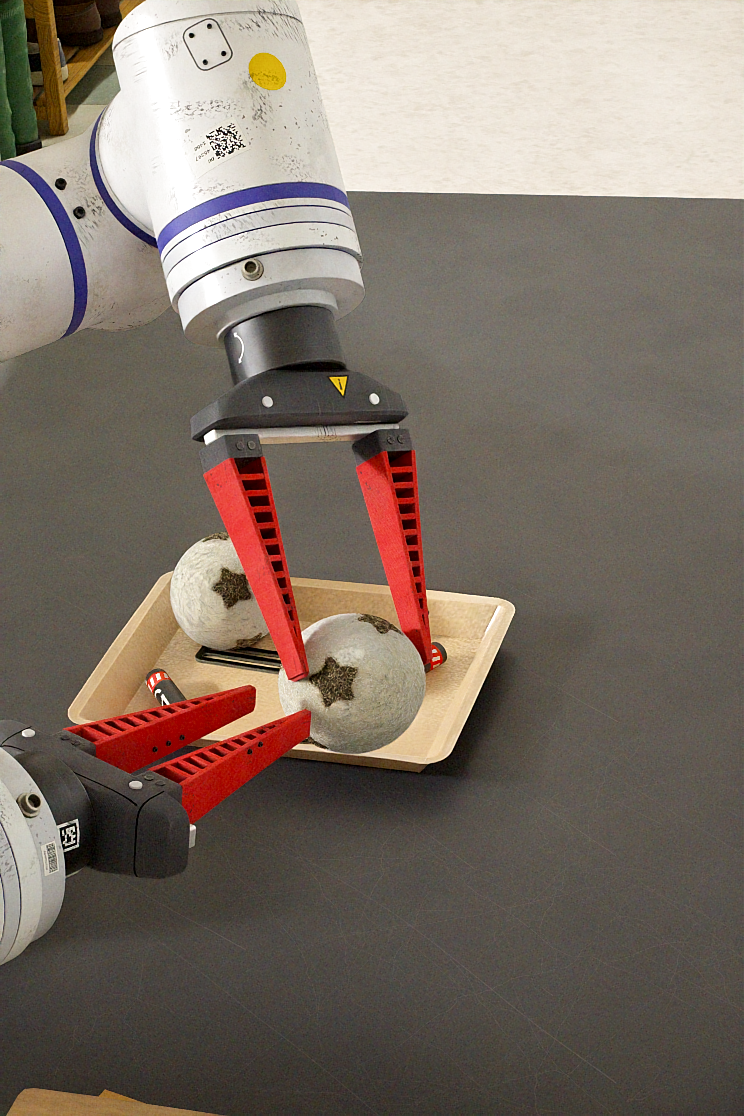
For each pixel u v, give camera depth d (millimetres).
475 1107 1176
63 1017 1250
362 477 1299
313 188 1262
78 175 1343
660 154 2616
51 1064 1220
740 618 1533
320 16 2612
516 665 1503
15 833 1027
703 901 1298
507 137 2639
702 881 1312
